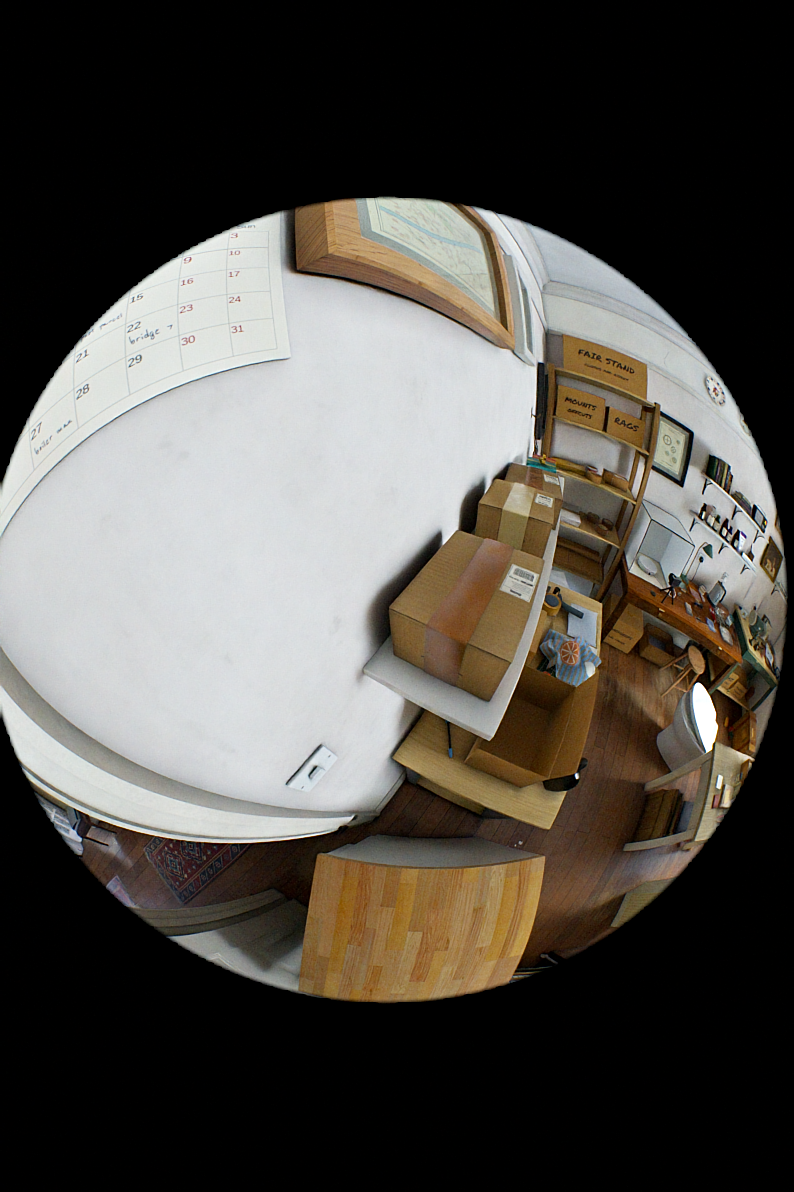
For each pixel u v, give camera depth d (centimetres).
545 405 111.4
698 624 92.7
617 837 69.2
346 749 43.9
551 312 75.0
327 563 23.5
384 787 101.0
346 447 19.6
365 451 21.6
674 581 101.6
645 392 61.3
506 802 59.4
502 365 41.9
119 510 7.8
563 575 177.9
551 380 101.0
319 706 30.9
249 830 22.9
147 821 9.5
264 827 25.7
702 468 67.4
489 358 35.0
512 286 25.7
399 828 115.1
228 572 15.4
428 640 29.9
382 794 107.0
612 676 160.3
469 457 42.6
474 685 30.5
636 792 87.5
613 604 175.9
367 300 12.0
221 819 16.5
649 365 52.0
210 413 9.8
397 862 50.8
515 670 33.9
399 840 96.3
